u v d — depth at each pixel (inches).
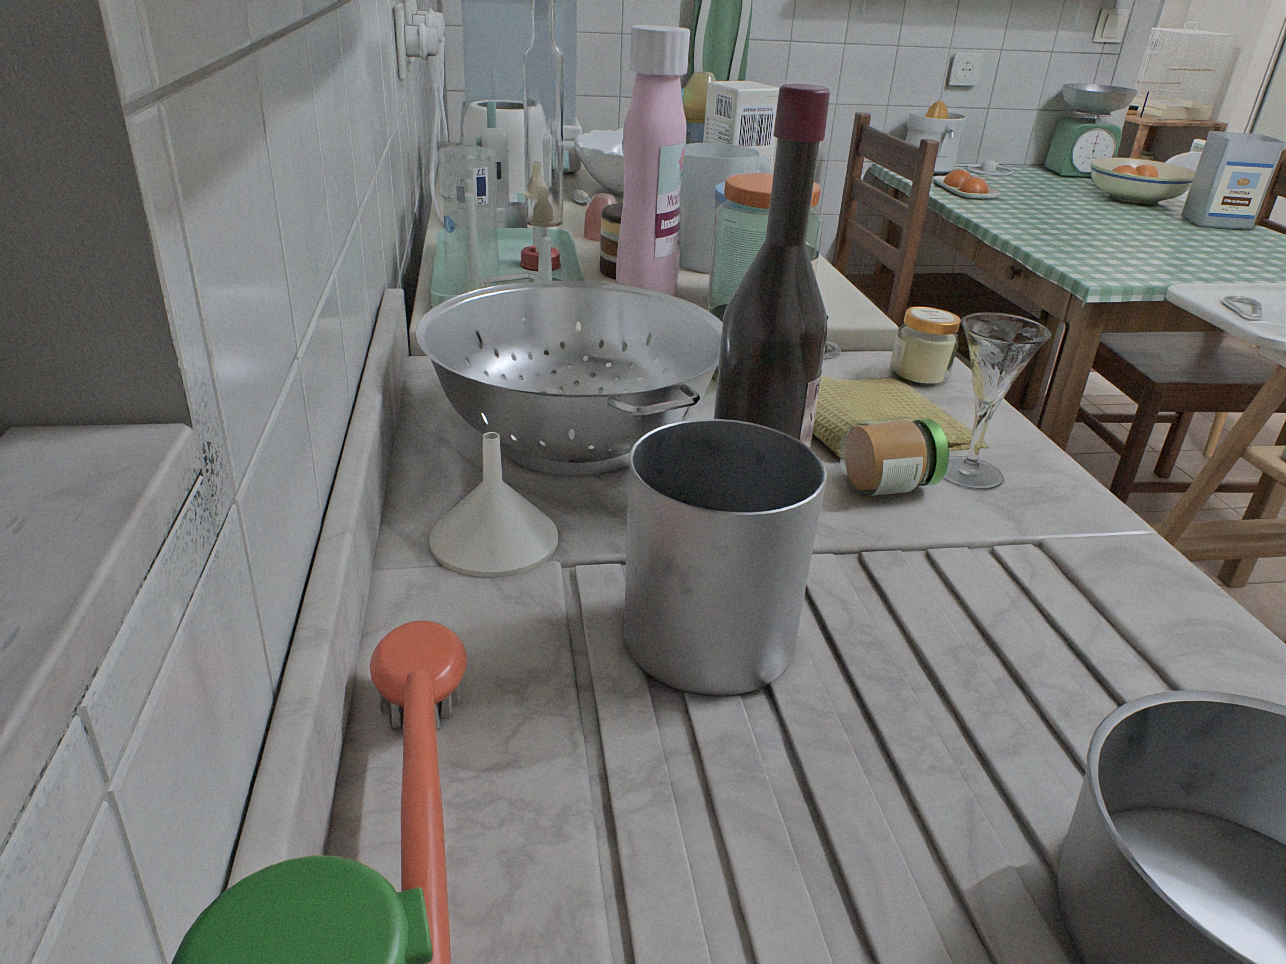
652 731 20.15
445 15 91.55
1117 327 72.17
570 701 20.76
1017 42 101.44
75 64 10.58
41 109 10.75
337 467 24.24
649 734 20.07
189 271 12.84
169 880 11.38
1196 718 17.86
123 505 10.87
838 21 97.49
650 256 39.52
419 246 56.00
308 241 21.39
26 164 11.00
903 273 89.46
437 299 38.89
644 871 17.10
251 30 16.90
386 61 40.51
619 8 93.64
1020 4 99.56
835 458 31.50
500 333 33.08
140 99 11.45
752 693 21.62
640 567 20.56
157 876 11.00
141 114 11.33
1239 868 17.68
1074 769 20.13
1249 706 17.60
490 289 32.78
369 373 28.82
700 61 95.25
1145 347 90.30
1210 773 18.39
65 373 12.26
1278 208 129.88
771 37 97.22
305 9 22.13
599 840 17.87
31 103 10.70
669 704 21.16
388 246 38.53
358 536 22.11
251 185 16.39
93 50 10.54
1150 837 18.19
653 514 19.53
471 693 20.82
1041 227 82.46
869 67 100.25
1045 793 19.25
